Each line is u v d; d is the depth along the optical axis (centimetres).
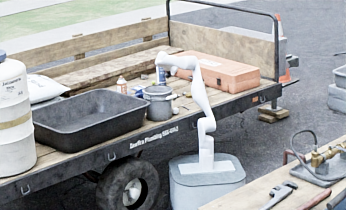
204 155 421.1
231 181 409.7
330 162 289.8
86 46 507.5
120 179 414.0
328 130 544.3
